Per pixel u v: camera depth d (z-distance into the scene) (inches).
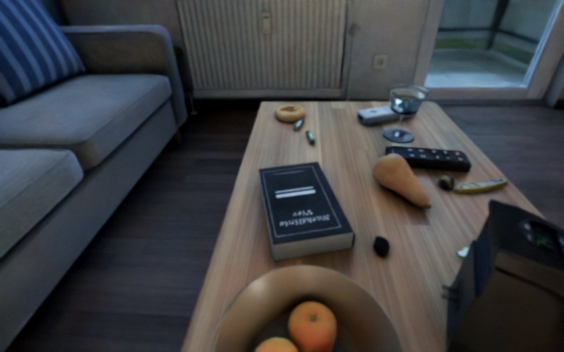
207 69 67.60
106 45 49.90
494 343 11.56
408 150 25.40
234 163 55.68
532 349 10.85
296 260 17.36
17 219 24.02
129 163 41.78
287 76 67.09
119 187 39.56
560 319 9.70
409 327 13.96
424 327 13.94
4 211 23.06
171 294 33.47
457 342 12.48
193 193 48.55
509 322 10.75
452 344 12.59
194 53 65.87
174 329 30.18
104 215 36.62
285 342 11.88
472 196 21.59
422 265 16.80
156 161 57.13
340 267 16.86
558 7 64.23
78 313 31.93
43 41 42.44
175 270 36.14
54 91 43.73
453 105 74.94
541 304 9.81
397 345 11.14
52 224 29.01
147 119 46.96
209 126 69.22
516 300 10.18
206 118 73.02
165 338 29.47
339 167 25.22
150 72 51.99
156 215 44.43
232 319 12.44
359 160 26.03
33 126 33.69
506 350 11.45
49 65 43.02
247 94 70.05
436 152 24.99
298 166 23.09
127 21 68.37
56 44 44.71
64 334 30.10
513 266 9.54
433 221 19.63
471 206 20.71
